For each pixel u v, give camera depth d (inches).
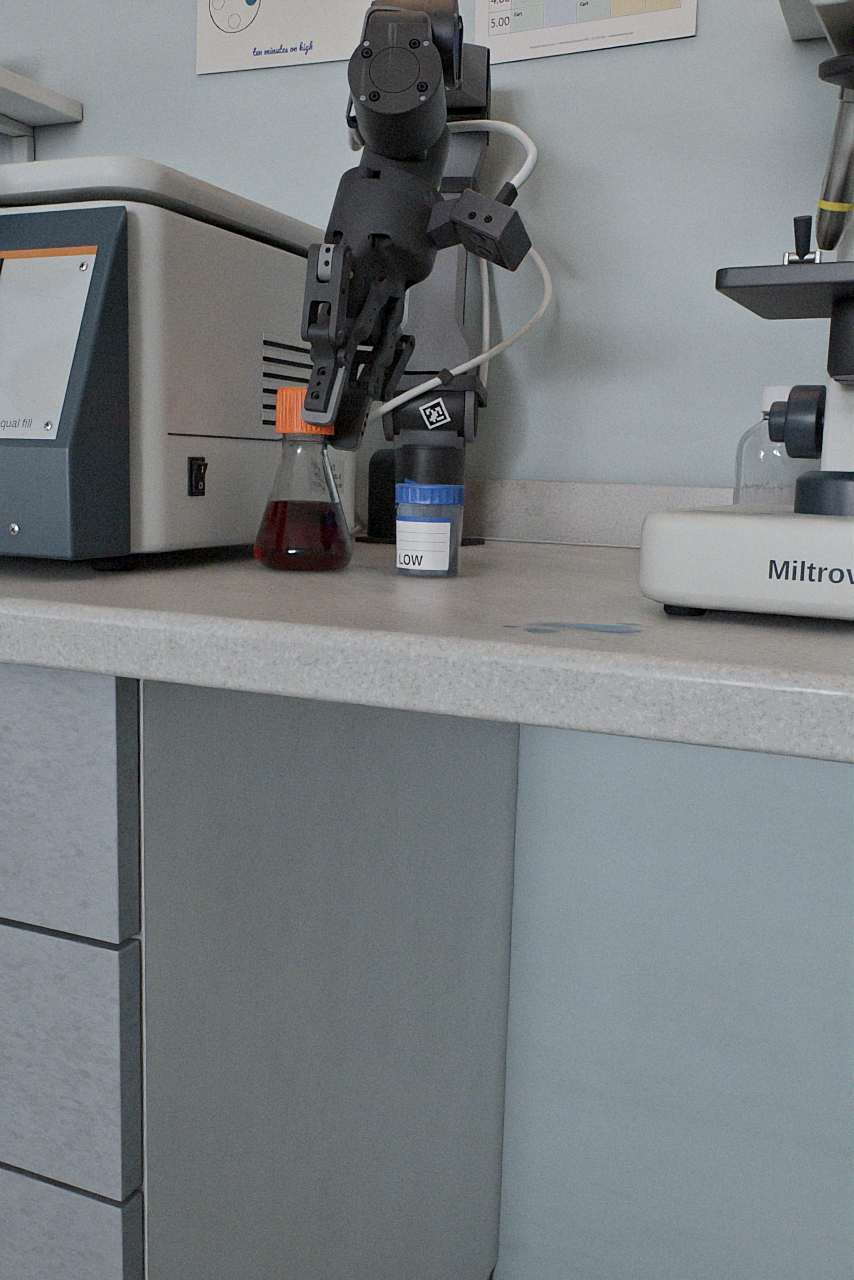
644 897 44.84
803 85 39.07
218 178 48.39
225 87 47.74
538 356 43.88
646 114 41.22
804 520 20.96
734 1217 44.99
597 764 44.94
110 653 21.61
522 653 18.42
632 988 45.50
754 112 39.79
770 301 23.50
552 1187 47.98
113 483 26.77
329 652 19.75
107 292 26.03
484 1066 45.50
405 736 35.71
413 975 37.94
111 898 23.36
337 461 36.31
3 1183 25.59
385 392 31.22
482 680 18.68
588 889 45.72
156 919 24.48
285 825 29.25
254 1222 29.49
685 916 44.28
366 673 19.51
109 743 22.89
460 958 41.93
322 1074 32.37
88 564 30.12
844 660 17.82
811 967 42.61
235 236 30.26
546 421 44.06
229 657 20.57
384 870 35.10
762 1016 43.57
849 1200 43.11
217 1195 27.71
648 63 40.98
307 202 46.91
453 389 39.89
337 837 32.00
